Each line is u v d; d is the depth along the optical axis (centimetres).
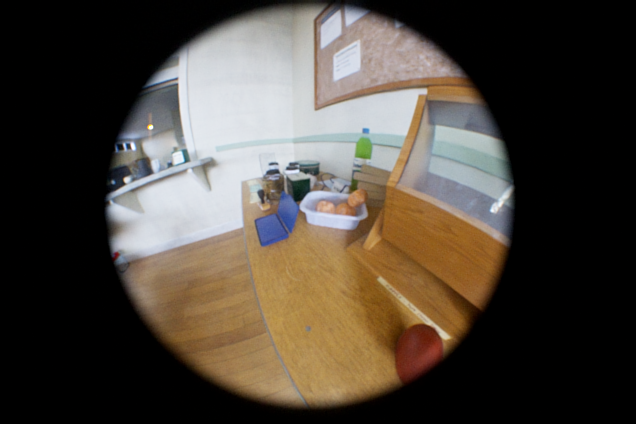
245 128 91.0
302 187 41.4
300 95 84.3
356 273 18.9
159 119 189.2
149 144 257.0
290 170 49.8
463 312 6.1
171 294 46.8
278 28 44.8
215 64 45.2
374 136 45.7
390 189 10.0
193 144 69.9
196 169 68.7
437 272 9.7
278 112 99.0
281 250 24.0
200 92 52.7
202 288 61.1
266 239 25.4
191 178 81.6
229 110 75.1
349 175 69.6
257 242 25.7
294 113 103.0
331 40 34.3
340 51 35.6
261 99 84.2
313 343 9.5
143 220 58.5
